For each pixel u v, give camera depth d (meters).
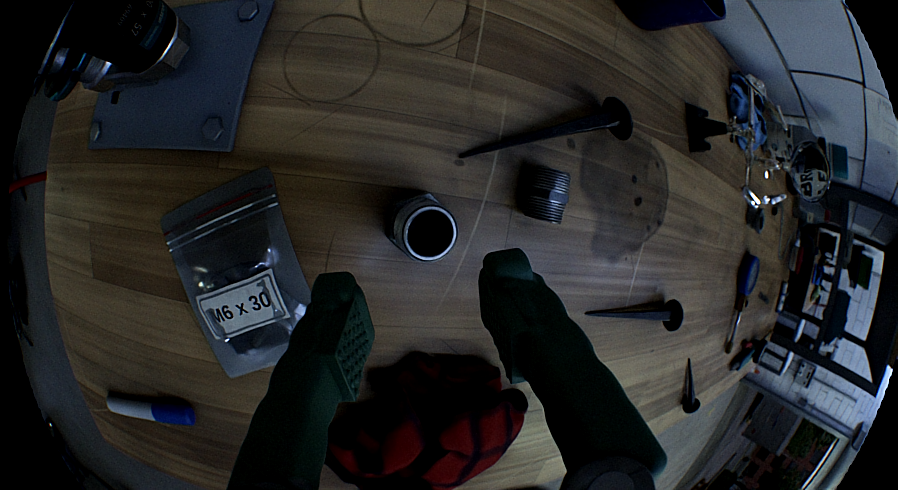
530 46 0.211
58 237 0.095
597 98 0.239
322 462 0.070
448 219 0.186
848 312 1.453
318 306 0.110
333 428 0.219
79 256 0.113
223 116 0.149
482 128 0.213
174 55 0.089
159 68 0.085
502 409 0.239
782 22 0.163
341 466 0.204
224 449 0.188
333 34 0.167
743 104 0.296
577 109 0.234
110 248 0.131
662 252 0.303
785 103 0.343
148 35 0.059
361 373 0.106
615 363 0.312
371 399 0.225
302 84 0.169
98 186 0.118
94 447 0.552
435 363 0.228
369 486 0.238
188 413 0.162
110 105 0.105
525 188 0.232
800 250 0.541
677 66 0.269
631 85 0.249
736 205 0.362
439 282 0.224
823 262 1.175
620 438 0.055
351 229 0.198
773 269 0.519
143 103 0.120
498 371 0.238
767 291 0.524
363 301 0.120
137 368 0.149
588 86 0.234
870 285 1.054
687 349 0.377
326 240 0.194
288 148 0.175
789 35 0.173
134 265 0.144
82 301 0.117
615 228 0.270
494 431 0.226
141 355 0.151
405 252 0.184
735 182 0.351
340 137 0.185
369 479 0.228
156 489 0.825
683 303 0.342
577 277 0.265
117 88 0.085
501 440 0.237
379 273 0.209
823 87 0.196
